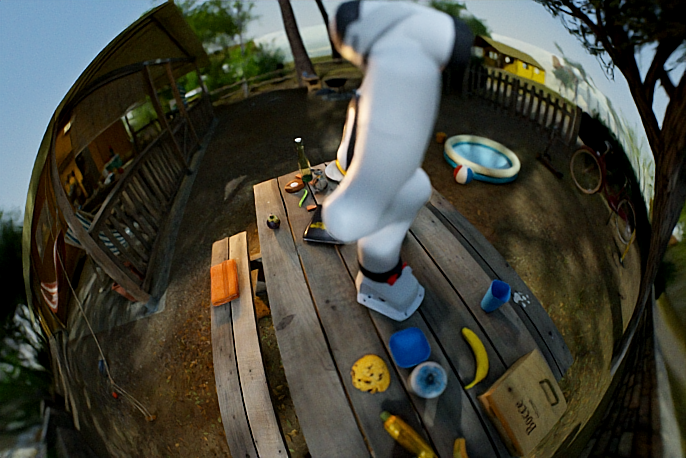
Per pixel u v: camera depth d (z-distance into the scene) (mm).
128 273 1387
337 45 250
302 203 1038
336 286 725
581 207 1753
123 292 1466
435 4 15243
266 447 599
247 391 761
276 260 827
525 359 400
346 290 711
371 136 293
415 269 731
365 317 642
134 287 1351
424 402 458
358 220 397
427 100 231
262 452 582
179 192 2884
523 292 885
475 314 592
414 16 188
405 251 786
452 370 500
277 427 659
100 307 1578
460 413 417
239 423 664
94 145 2866
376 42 220
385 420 422
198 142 3880
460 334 562
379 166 324
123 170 2287
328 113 4227
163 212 2246
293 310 683
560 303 1154
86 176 3934
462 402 435
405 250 789
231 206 2388
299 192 1102
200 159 3628
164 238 2193
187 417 963
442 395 460
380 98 241
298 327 643
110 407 778
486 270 1007
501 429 327
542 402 299
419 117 248
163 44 2624
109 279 1860
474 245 1120
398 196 421
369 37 209
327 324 641
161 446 729
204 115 4776
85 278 1933
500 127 3291
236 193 2556
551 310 1147
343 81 4783
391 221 442
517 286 914
